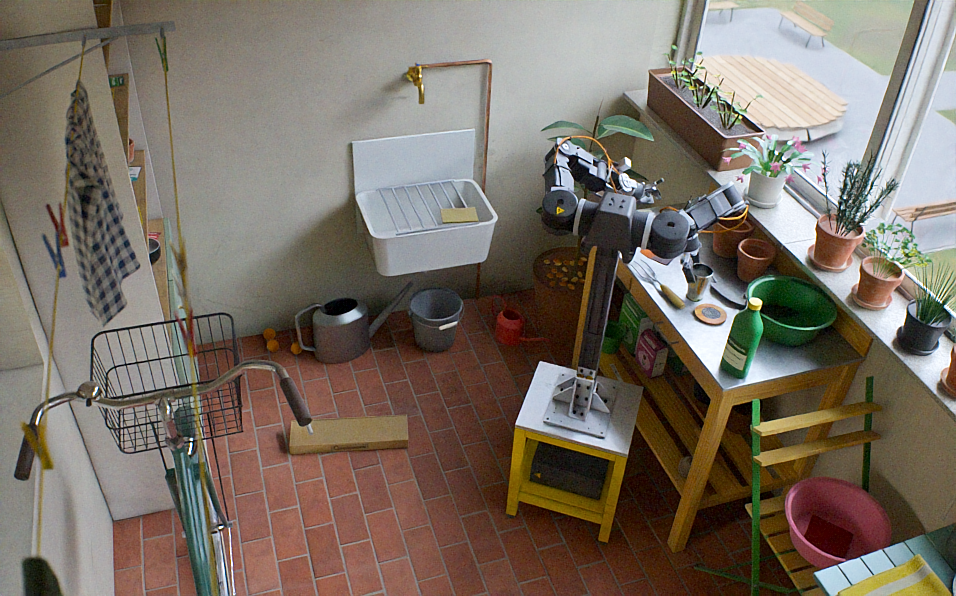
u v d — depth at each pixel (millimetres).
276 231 3360
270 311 3589
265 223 3322
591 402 2702
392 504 2974
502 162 3511
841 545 2371
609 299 2440
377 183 3360
